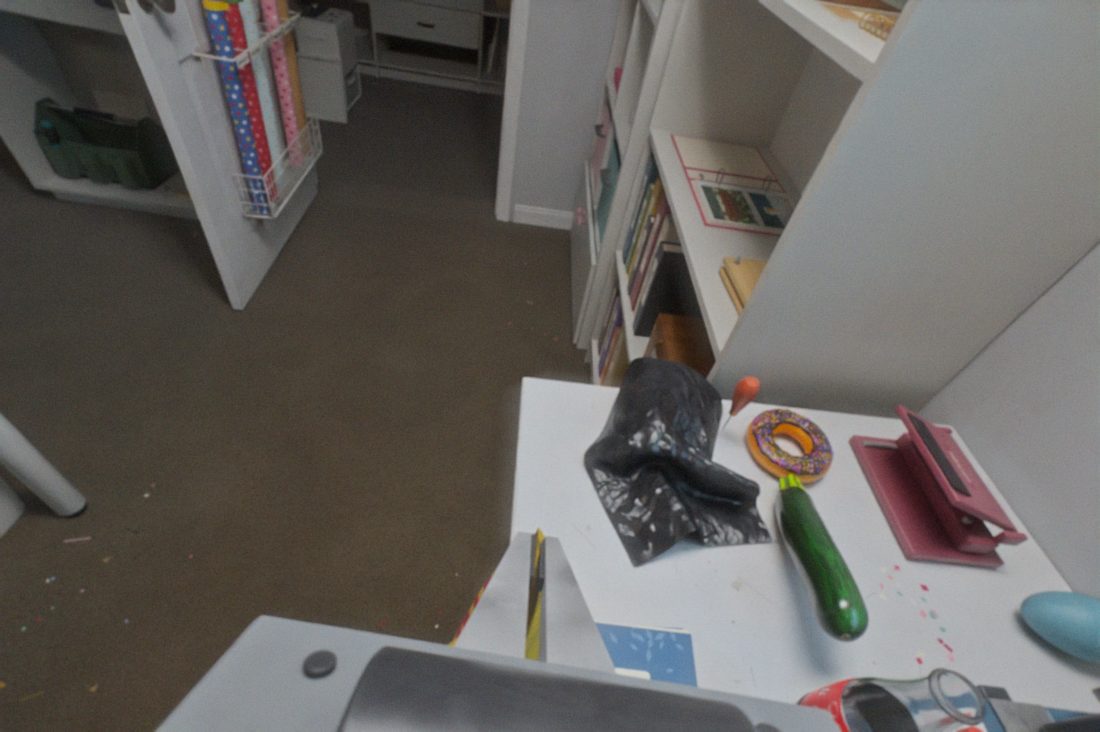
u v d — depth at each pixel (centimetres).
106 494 136.7
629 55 168.8
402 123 329.6
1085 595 52.0
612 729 7.7
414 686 7.8
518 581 17.5
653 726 7.9
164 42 137.1
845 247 60.3
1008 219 57.5
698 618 49.8
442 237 244.4
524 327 207.3
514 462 161.6
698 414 64.2
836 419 71.8
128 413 154.6
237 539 133.0
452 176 288.7
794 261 61.8
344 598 126.6
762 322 68.6
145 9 129.2
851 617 43.6
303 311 196.0
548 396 67.4
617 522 55.6
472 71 389.6
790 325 68.8
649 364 67.5
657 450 56.4
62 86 220.3
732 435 67.1
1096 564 56.4
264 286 202.8
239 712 8.9
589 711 7.9
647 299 126.4
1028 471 63.7
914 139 51.7
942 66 47.2
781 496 57.7
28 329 171.7
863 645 50.2
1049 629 51.1
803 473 60.7
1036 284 63.4
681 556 54.1
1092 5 44.3
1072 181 54.5
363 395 171.8
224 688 9.3
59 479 123.7
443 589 131.4
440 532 142.1
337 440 158.1
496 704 7.8
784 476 61.7
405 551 137.0
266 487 144.1
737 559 54.8
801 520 53.1
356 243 231.5
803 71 126.1
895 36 46.2
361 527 139.9
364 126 318.6
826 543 50.0
